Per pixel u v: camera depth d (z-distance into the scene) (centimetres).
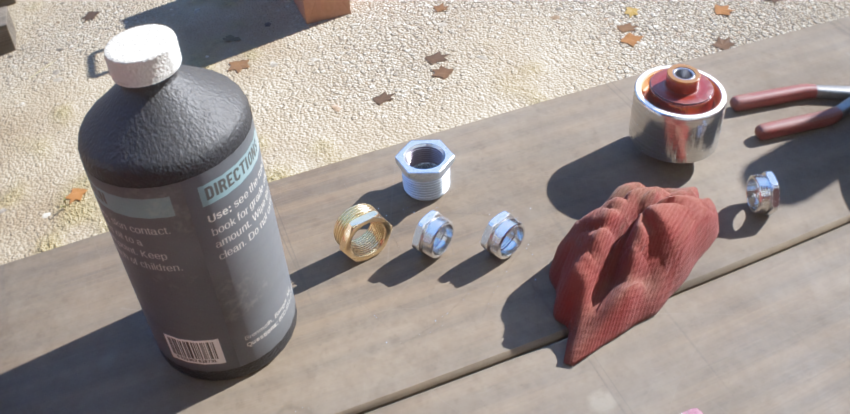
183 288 42.8
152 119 38.0
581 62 227.3
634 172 59.7
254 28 252.4
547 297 51.7
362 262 54.9
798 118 61.4
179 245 40.7
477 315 51.0
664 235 49.1
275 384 48.2
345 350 49.7
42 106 230.2
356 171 61.7
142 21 261.7
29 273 56.1
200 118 38.8
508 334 49.8
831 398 44.5
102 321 52.5
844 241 53.2
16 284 55.4
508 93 218.5
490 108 214.2
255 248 43.8
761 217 55.5
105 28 260.6
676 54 227.9
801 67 68.4
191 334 45.3
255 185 42.3
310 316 51.8
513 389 46.8
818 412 43.9
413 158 59.3
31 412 47.5
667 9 246.3
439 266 54.2
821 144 60.7
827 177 58.0
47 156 212.5
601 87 67.6
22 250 186.7
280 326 48.5
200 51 244.9
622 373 47.1
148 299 44.4
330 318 51.6
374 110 216.7
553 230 55.9
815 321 48.6
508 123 64.8
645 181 58.9
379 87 224.3
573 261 49.4
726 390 45.6
